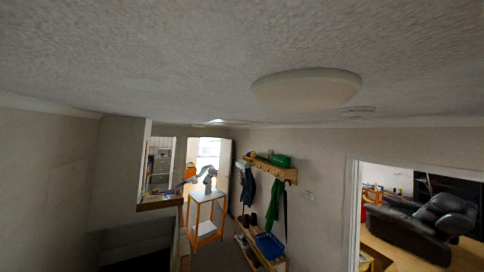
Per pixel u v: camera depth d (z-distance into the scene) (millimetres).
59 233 1163
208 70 314
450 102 489
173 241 1976
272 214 1782
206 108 853
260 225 2130
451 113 683
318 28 177
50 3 157
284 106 383
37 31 206
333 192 1244
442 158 763
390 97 461
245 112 952
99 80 415
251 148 2575
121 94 582
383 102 529
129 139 1714
